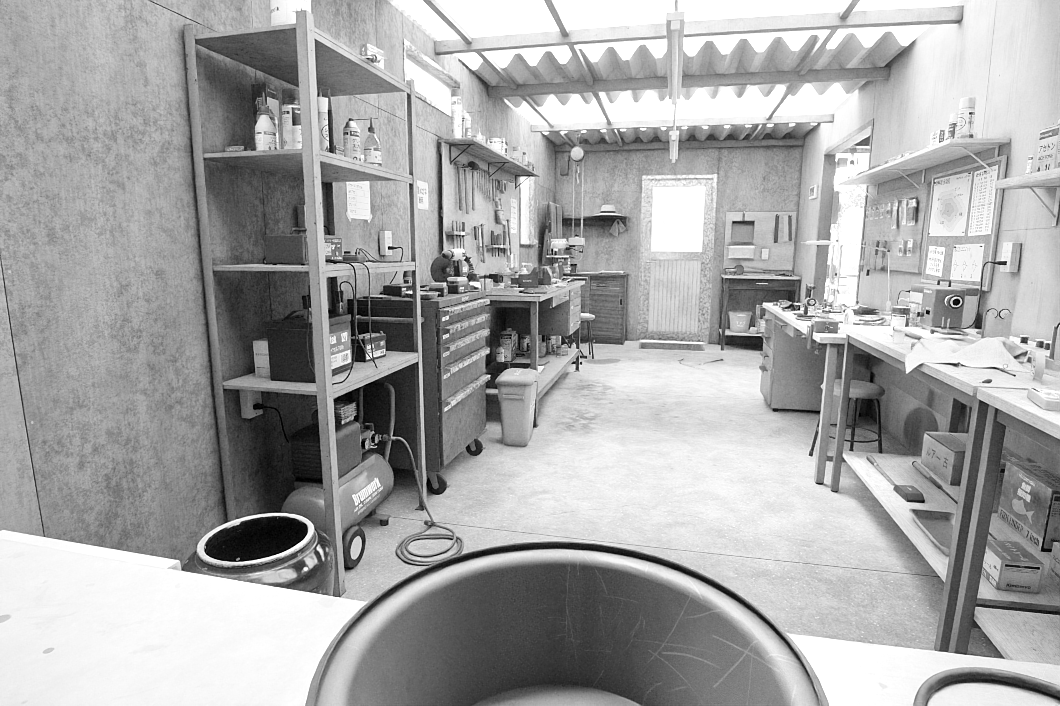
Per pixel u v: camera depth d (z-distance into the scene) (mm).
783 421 3932
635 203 7042
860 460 2635
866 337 2317
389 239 2984
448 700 352
